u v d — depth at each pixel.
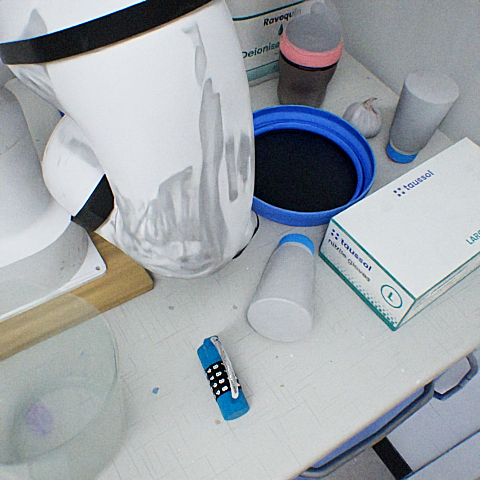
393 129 0.652
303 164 0.664
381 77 0.804
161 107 0.201
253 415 0.484
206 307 0.545
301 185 0.643
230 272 0.572
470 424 0.979
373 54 0.798
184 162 0.223
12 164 0.413
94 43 0.186
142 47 0.188
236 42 0.220
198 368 0.507
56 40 0.189
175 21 0.189
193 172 0.230
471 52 0.656
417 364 0.523
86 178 0.277
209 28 0.199
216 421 0.479
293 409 0.490
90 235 0.570
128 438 0.466
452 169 0.587
